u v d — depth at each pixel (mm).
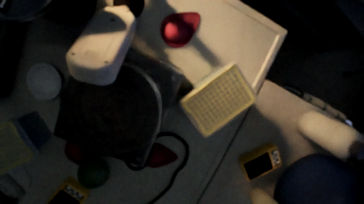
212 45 407
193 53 406
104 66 208
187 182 490
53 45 365
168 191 490
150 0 368
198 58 410
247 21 402
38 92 371
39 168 430
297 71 1424
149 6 371
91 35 230
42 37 358
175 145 457
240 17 398
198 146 466
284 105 467
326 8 1169
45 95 374
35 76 366
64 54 373
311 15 1170
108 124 290
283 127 483
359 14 846
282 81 1429
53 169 435
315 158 477
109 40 234
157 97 290
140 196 484
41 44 361
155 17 378
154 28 383
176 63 407
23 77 372
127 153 308
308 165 462
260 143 487
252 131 474
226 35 405
